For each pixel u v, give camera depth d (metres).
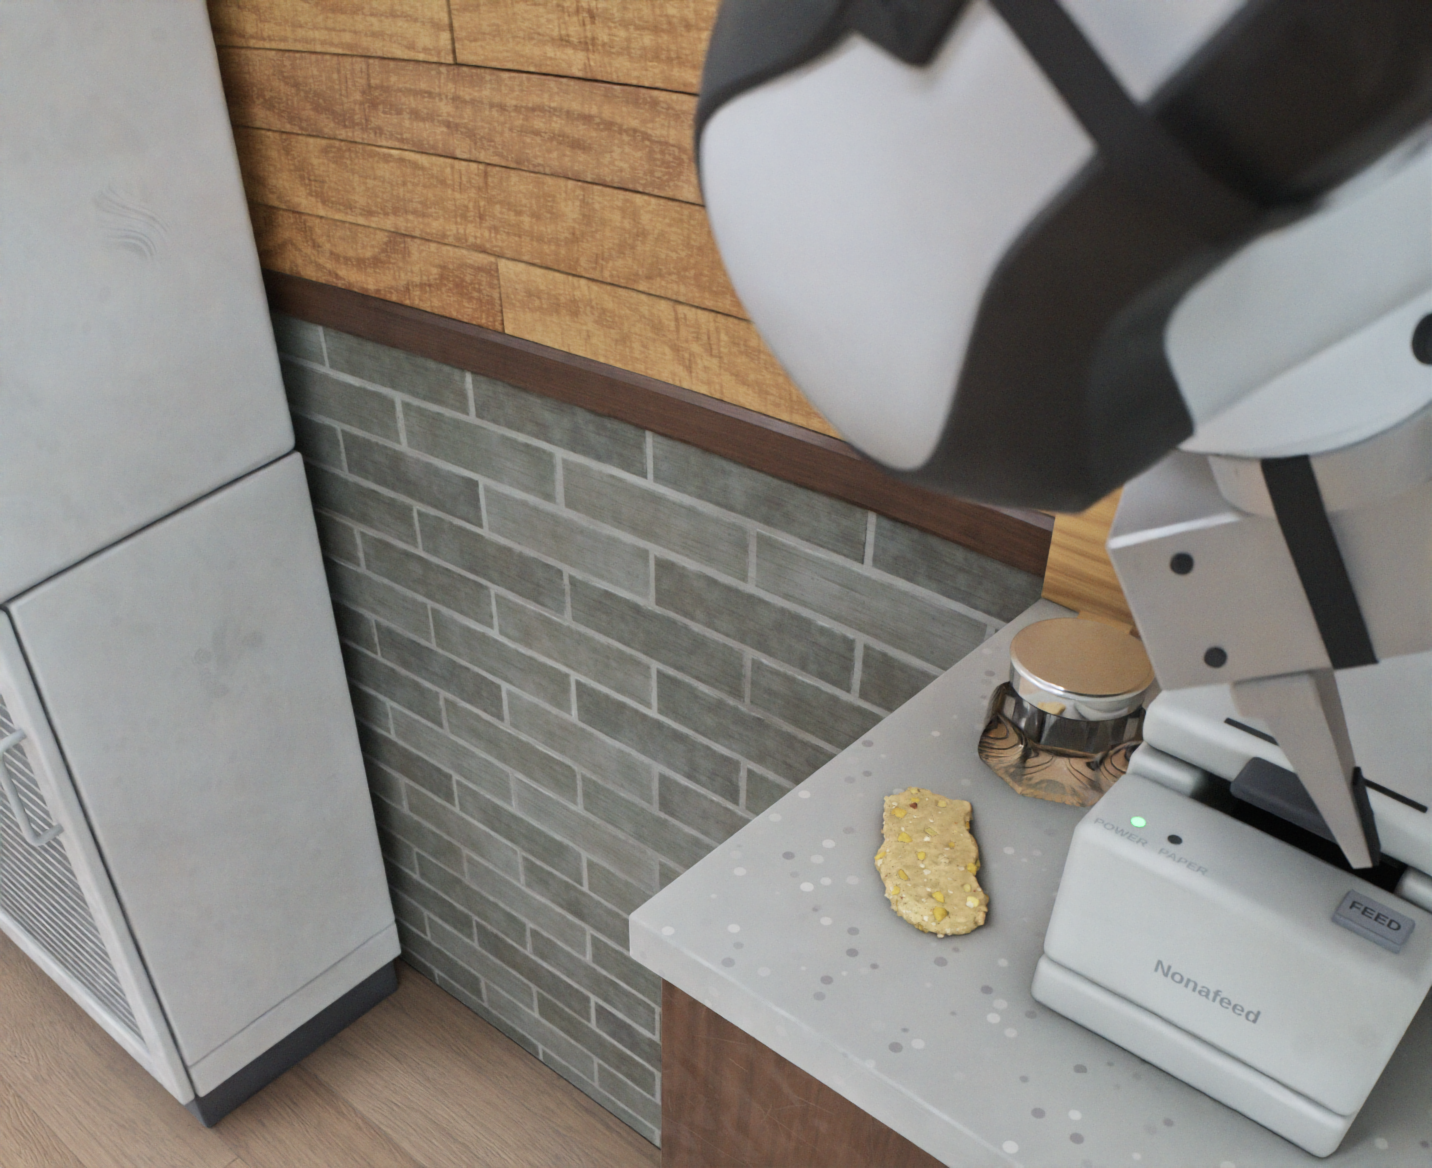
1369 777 0.480
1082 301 0.141
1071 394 0.164
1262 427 0.268
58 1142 1.818
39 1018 1.971
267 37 1.027
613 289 0.939
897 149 0.149
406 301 1.114
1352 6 0.079
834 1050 0.610
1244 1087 0.537
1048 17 0.104
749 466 0.949
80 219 1.044
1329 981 0.477
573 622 1.214
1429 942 0.463
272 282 1.223
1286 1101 0.525
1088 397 0.163
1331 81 0.088
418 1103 1.777
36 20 0.927
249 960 1.661
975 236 0.149
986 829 0.683
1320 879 0.490
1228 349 0.169
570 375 1.016
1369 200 0.153
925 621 0.911
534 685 1.315
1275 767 0.494
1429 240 0.161
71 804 1.367
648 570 1.097
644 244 0.892
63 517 1.188
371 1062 1.832
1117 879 0.526
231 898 1.585
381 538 1.365
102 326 1.110
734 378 0.908
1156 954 0.533
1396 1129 0.537
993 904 0.650
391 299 1.126
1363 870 0.581
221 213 1.119
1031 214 0.137
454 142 0.959
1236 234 0.110
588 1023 1.639
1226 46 0.092
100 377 1.136
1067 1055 0.587
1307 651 0.324
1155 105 0.105
